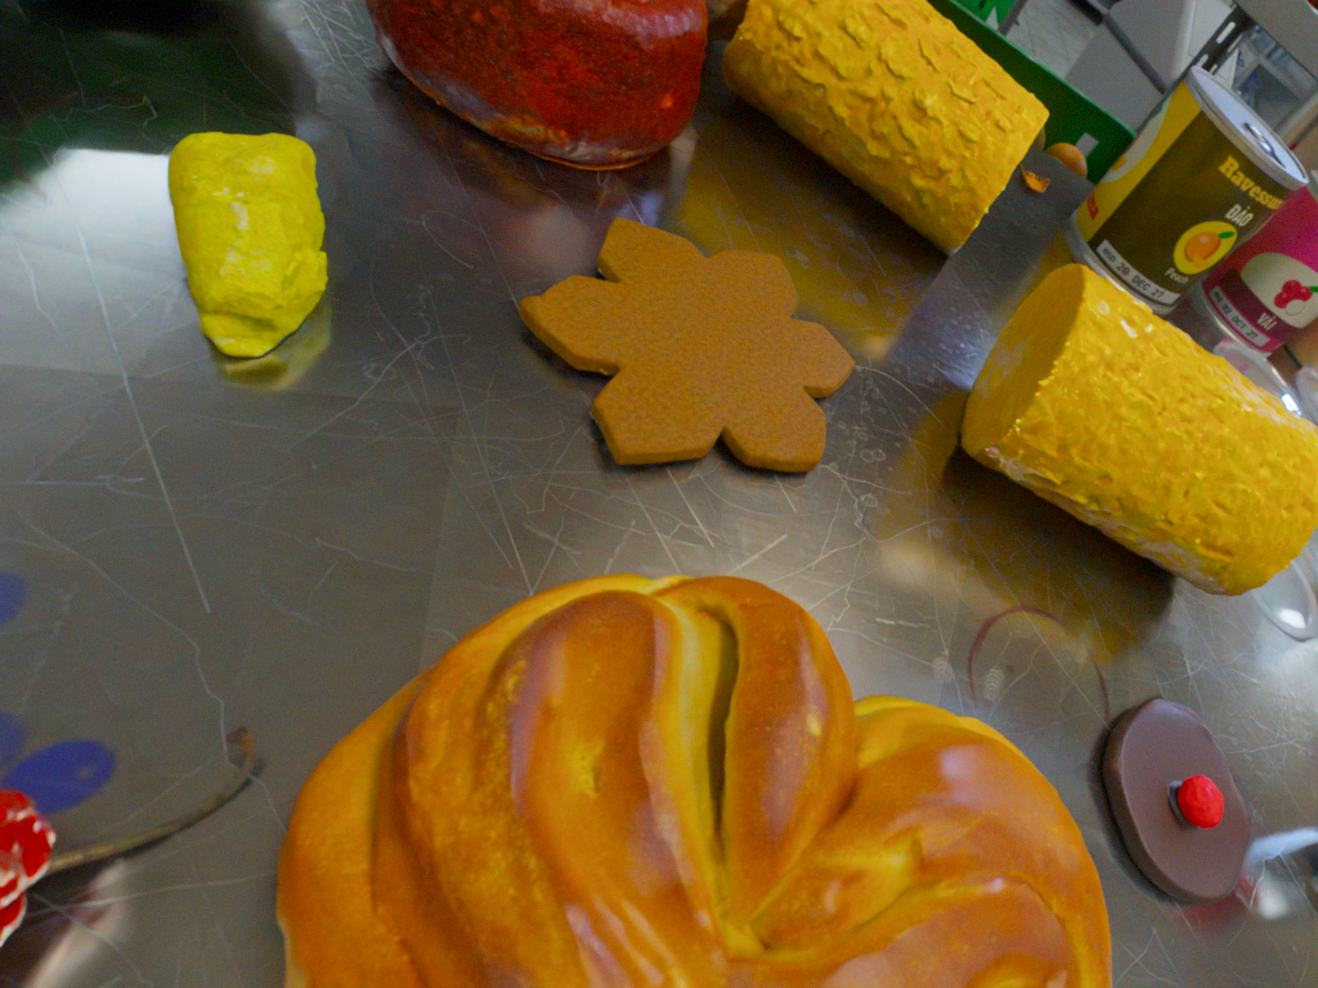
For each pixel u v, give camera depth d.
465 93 0.200
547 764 0.107
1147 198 0.403
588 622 0.120
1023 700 0.211
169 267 0.146
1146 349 0.223
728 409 0.198
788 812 0.114
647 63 0.212
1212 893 0.201
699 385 0.197
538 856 0.096
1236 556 0.245
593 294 0.194
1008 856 0.129
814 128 0.291
